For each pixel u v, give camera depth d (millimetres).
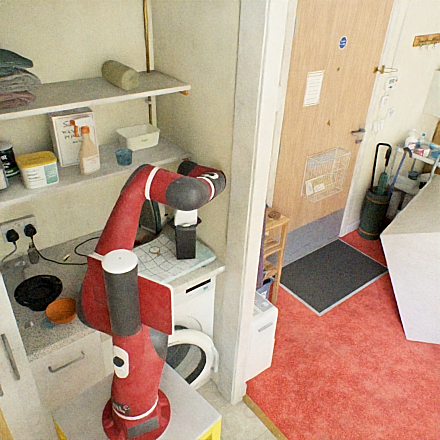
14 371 1314
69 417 1280
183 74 1730
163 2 1688
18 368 1375
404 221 2659
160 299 994
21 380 1405
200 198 1245
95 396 1344
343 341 2729
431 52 3324
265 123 1455
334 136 3022
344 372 2523
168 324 1030
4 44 1502
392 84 3129
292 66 2443
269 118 1456
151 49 1856
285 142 2713
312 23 2387
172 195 1228
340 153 3170
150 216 2046
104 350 1755
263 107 1414
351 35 2641
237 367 2133
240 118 1506
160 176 1244
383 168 3703
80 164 1633
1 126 1619
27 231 1822
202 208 1937
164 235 2007
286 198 3000
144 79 1756
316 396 2377
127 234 1244
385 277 3302
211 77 1588
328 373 2513
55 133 1619
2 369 1300
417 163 4091
